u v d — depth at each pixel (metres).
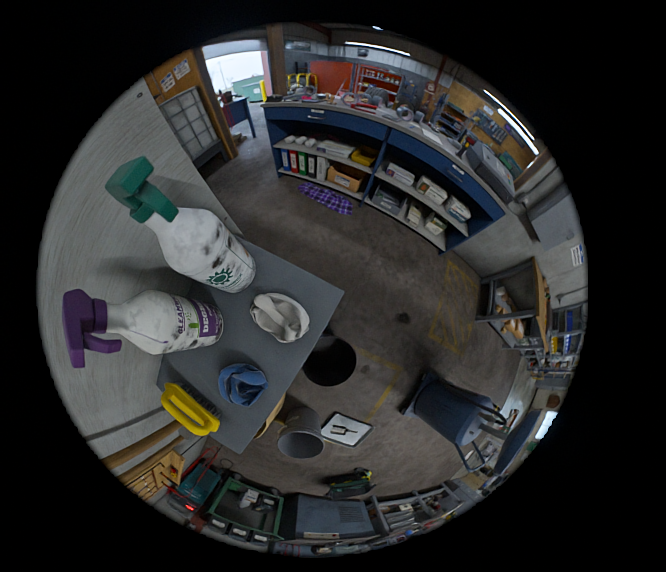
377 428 0.964
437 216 1.058
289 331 0.238
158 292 0.142
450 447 0.763
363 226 1.353
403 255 1.297
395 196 1.307
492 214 0.521
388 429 0.954
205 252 0.147
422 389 0.934
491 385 0.938
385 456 0.859
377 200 1.223
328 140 0.995
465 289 1.233
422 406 0.803
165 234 0.108
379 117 0.475
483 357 1.054
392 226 1.362
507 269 0.827
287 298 0.264
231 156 1.578
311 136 1.071
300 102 0.530
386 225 1.362
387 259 1.286
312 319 0.281
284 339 0.256
